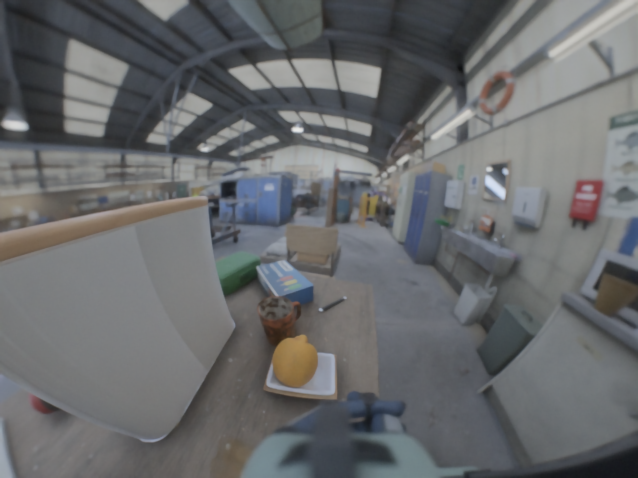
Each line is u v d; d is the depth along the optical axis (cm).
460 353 90.0
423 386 69.7
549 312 42.6
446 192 217.4
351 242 362.5
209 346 20.4
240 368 21.9
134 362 5.6
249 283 50.8
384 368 87.9
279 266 53.8
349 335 35.9
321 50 186.7
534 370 24.8
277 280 45.3
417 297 175.6
